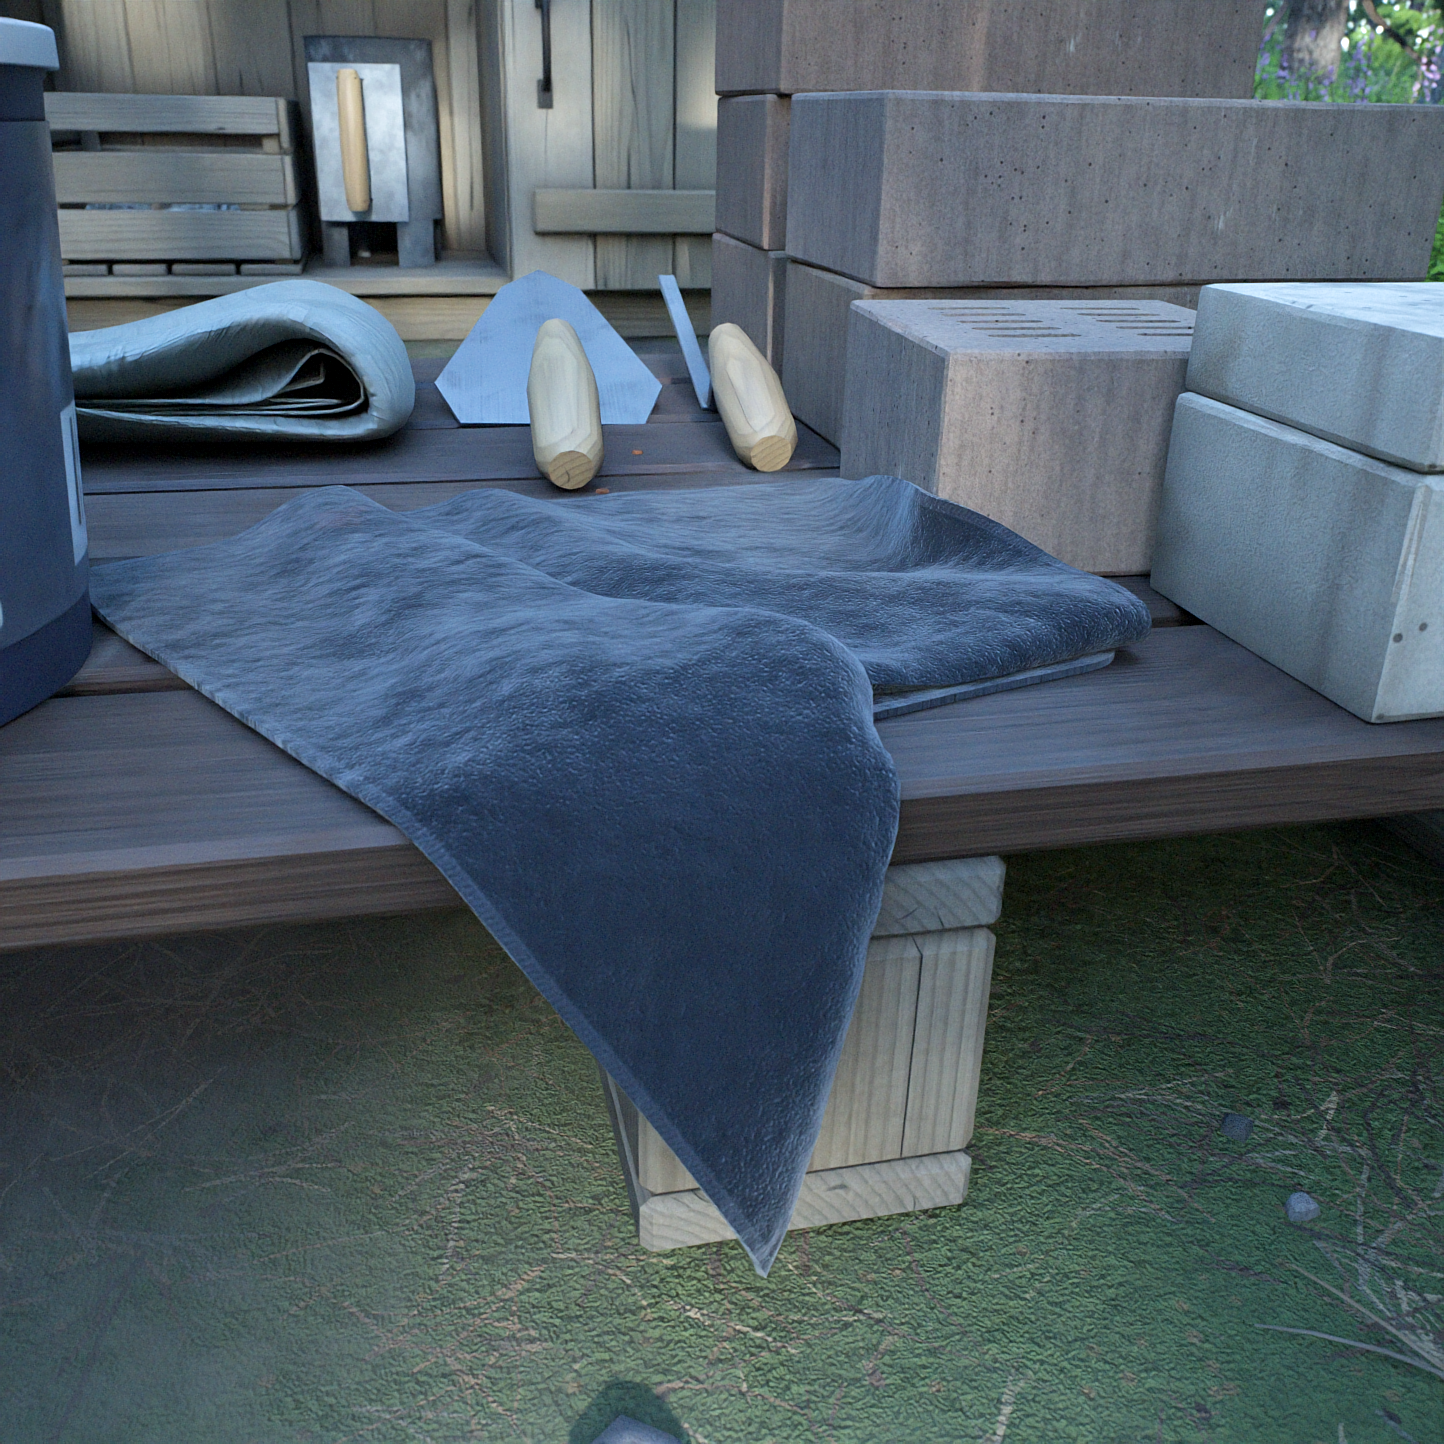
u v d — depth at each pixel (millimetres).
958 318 490
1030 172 567
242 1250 355
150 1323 334
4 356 311
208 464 583
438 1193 375
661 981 294
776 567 454
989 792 319
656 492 537
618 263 1726
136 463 582
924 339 446
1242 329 394
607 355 735
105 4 1841
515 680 320
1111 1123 407
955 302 532
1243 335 394
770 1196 302
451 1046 434
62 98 1568
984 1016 349
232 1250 355
